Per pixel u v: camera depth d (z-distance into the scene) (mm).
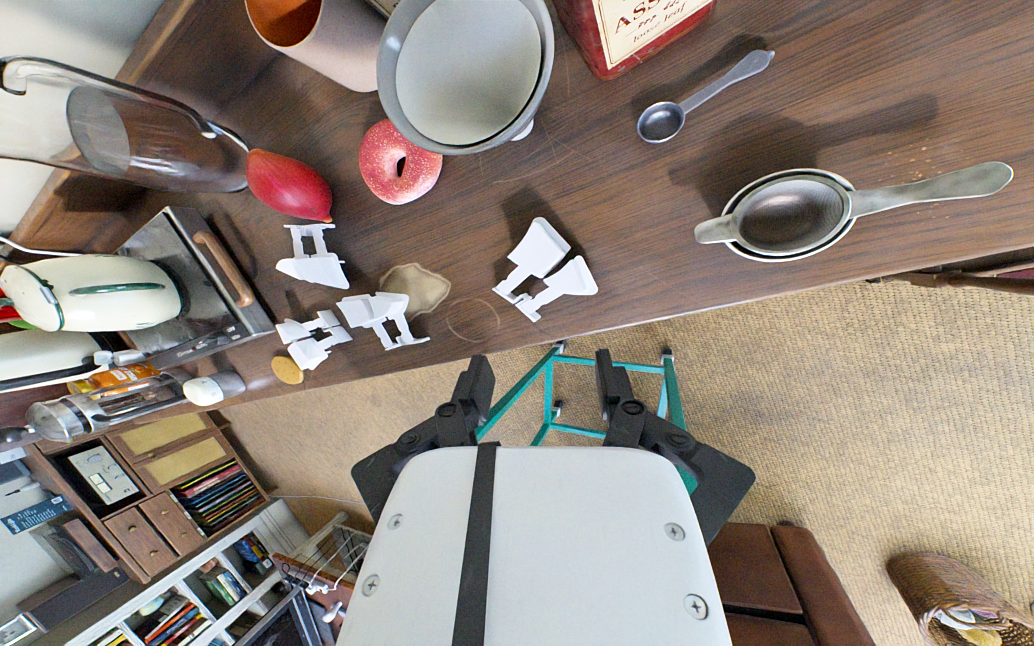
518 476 108
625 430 127
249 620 2495
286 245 423
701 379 1154
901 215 217
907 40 190
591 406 1348
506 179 297
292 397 2085
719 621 74
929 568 1047
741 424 1161
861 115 207
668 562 83
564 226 294
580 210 284
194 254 429
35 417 482
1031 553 995
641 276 286
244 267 467
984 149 195
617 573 81
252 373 557
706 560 85
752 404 1124
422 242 351
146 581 1879
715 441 1217
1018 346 845
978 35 181
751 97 222
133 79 314
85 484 1895
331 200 357
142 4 284
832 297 943
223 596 2221
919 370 933
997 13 176
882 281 815
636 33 201
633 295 294
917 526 1079
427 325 388
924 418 969
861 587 1219
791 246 217
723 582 1042
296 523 2675
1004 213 201
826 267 240
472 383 158
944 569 1072
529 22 180
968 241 210
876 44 195
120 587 2057
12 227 538
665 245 271
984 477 969
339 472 2206
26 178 442
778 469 1172
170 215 418
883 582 1184
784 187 209
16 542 1834
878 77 199
